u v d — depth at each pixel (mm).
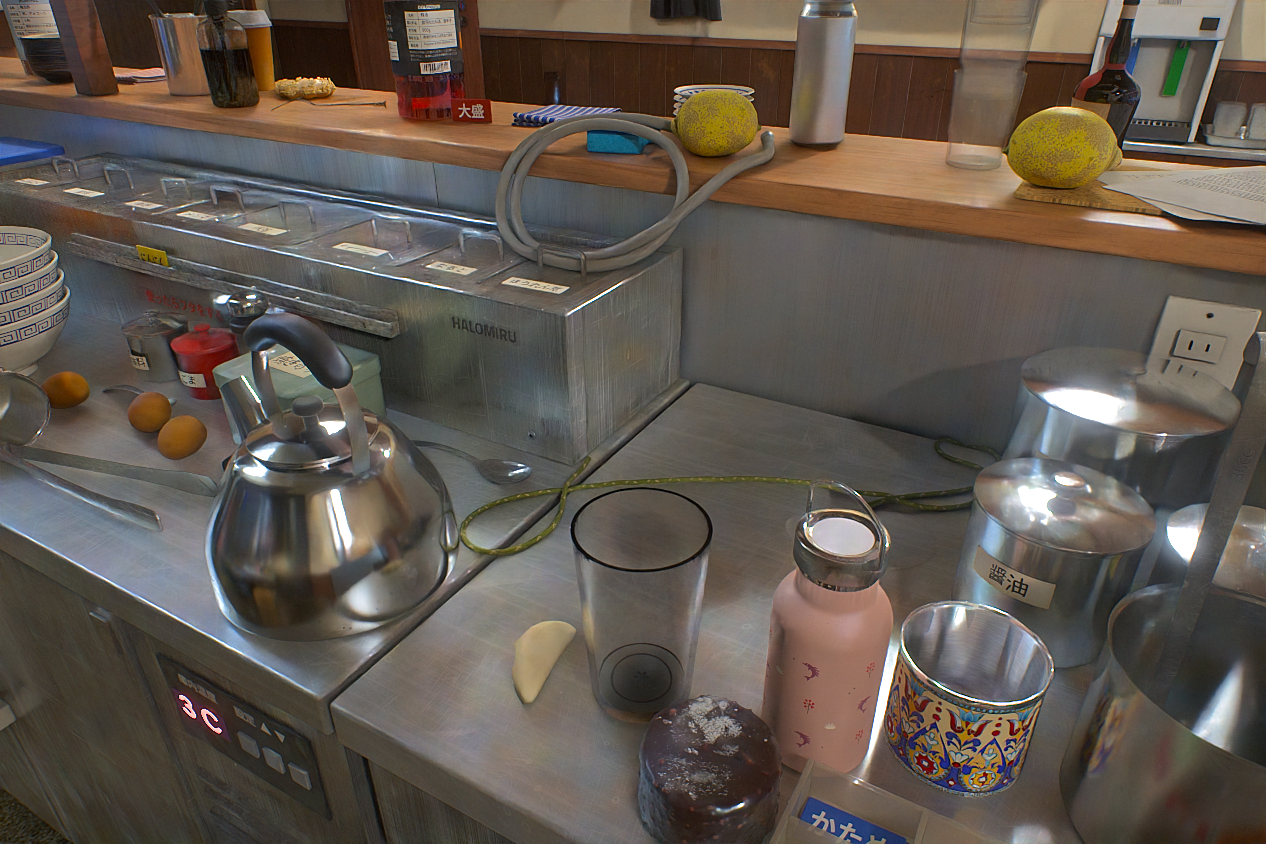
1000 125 2825
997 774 504
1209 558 480
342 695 586
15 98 1484
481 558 721
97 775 981
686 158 953
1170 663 509
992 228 767
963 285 821
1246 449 454
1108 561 556
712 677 599
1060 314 788
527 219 1055
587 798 514
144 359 999
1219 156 2302
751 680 597
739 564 711
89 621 763
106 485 821
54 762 1060
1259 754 517
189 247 1016
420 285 844
